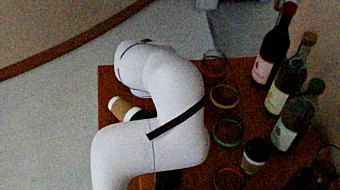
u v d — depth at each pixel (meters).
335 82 0.943
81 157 1.879
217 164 0.945
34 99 2.086
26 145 1.904
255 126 1.022
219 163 0.947
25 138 1.929
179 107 0.493
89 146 1.920
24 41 2.045
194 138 0.507
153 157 0.501
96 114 2.044
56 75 2.201
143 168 0.508
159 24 2.513
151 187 0.899
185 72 0.495
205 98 0.507
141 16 2.555
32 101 2.077
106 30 2.433
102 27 2.384
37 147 1.900
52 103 2.075
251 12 2.637
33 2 1.902
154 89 0.506
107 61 2.287
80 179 1.805
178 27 2.503
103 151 0.496
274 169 0.943
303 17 1.091
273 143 0.948
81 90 2.141
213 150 0.970
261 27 2.543
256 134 1.006
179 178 0.895
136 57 0.602
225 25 2.538
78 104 2.079
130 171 0.505
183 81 0.492
